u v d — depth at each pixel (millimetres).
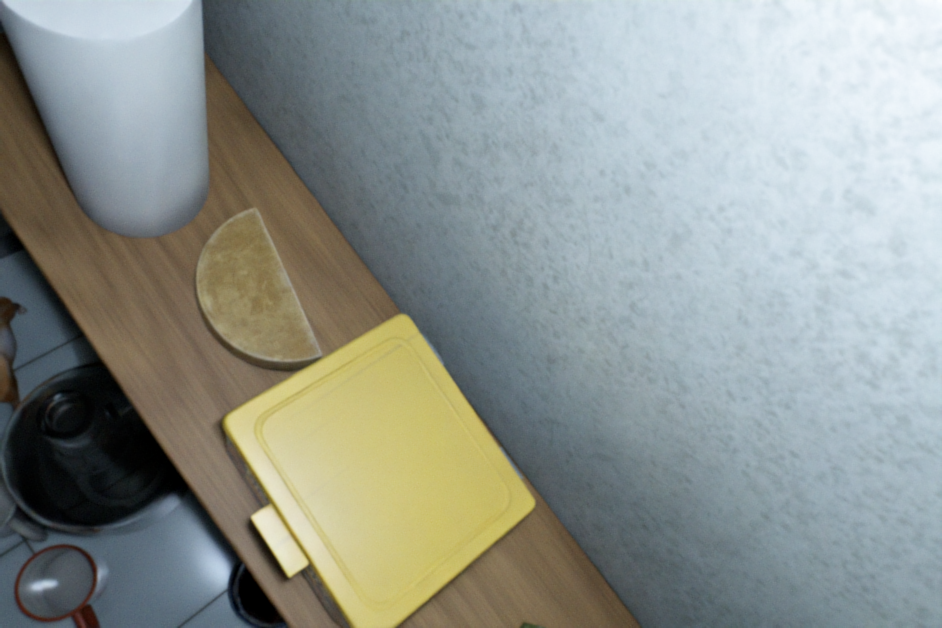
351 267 558
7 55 520
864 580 317
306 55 460
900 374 245
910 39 187
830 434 286
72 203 496
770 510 343
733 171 255
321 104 482
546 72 301
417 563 367
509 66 316
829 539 321
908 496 272
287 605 448
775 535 351
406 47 369
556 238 359
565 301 383
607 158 300
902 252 221
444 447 397
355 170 497
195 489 456
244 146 564
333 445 375
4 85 510
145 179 430
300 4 430
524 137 335
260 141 571
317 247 554
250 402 367
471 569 501
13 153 494
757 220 258
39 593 739
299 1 429
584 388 417
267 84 535
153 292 493
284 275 503
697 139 259
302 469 364
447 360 553
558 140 318
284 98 524
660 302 324
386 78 401
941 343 227
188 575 815
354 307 546
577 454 469
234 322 479
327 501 362
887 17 189
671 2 237
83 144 389
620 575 522
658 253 308
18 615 741
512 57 312
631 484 435
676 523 419
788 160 235
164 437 460
